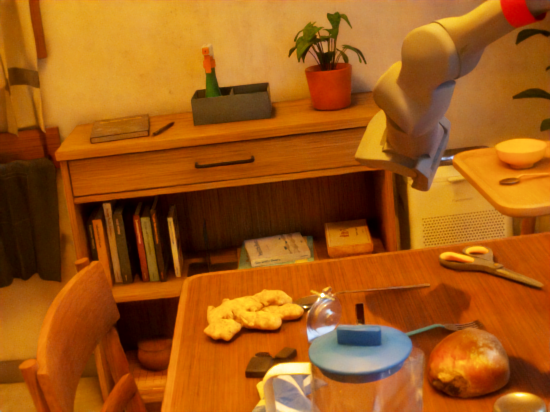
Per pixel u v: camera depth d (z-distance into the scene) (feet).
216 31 8.446
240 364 4.031
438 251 5.033
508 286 4.471
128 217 8.425
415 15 8.427
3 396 8.959
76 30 8.429
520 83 8.580
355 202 8.797
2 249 8.515
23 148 8.619
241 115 7.962
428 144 3.735
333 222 8.680
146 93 8.571
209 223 8.831
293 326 4.345
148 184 7.755
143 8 8.390
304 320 4.395
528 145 6.477
